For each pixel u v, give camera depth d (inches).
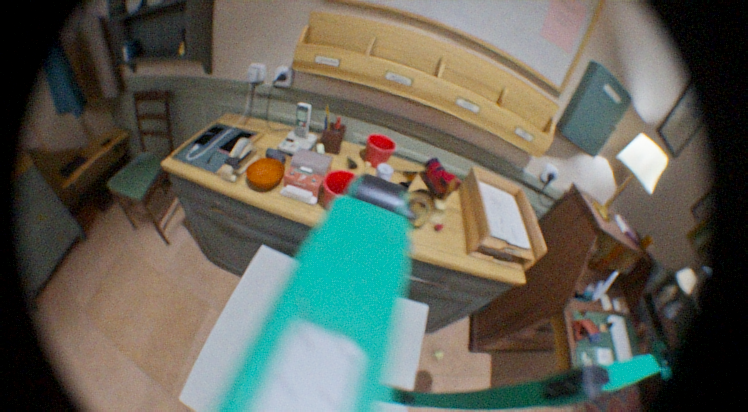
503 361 44.08
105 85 28.27
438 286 29.55
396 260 5.81
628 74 14.65
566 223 30.34
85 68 22.76
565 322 22.92
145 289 35.56
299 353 3.26
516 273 25.60
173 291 38.62
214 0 21.59
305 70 27.49
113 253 36.51
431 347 45.63
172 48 27.65
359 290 4.78
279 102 35.09
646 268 25.10
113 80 28.54
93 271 30.28
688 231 22.26
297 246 29.85
